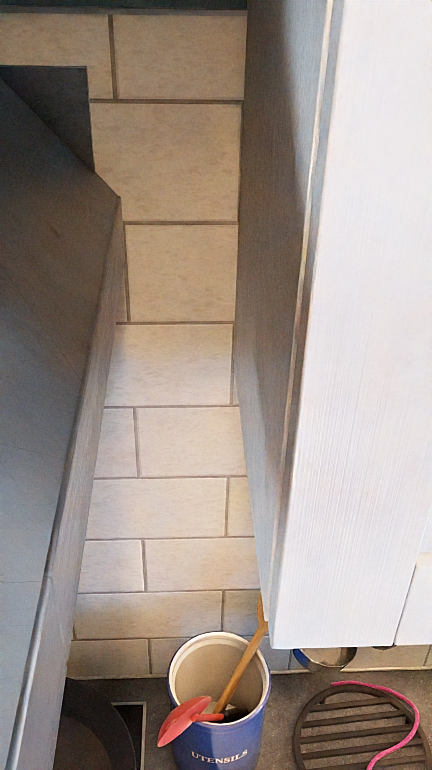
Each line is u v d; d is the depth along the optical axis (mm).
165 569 860
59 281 404
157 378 690
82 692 923
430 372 300
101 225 509
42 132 521
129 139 552
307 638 411
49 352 350
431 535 376
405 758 889
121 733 879
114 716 893
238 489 785
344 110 234
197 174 571
